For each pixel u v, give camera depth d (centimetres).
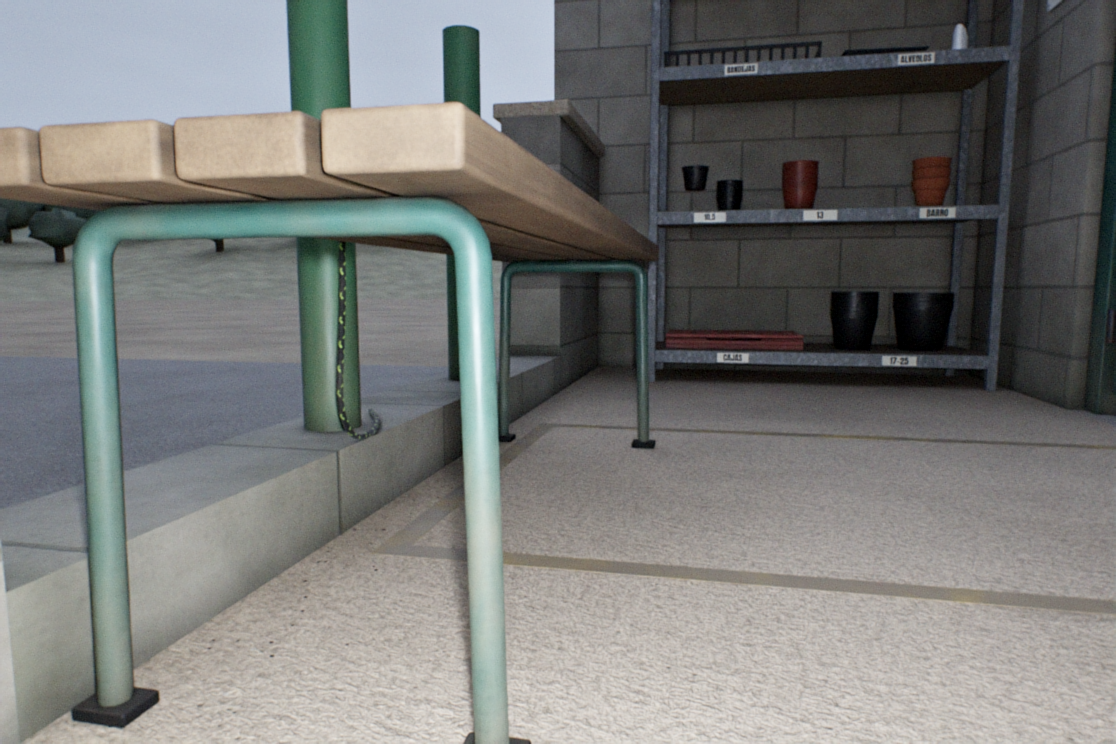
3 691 53.9
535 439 166.6
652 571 88.9
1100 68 197.1
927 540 100.1
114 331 55.8
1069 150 211.0
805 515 111.1
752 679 64.4
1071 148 209.9
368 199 49.1
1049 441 165.1
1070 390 207.7
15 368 351.5
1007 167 237.2
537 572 88.7
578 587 84.3
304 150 39.8
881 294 294.3
